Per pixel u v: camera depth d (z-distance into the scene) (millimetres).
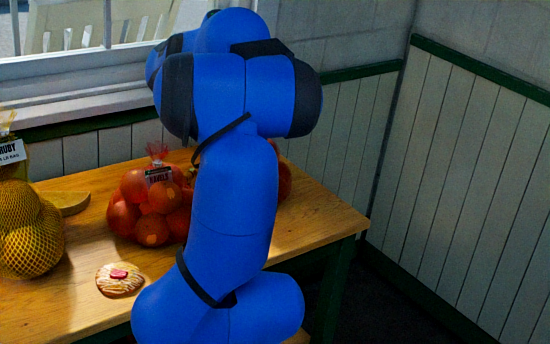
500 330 2273
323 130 2258
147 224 1384
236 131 799
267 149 793
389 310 2518
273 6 1863
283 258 1471
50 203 1369
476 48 2109
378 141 2488
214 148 785
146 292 910
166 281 899
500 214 2165
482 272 2279
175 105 790
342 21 2079
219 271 840
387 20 2209
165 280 903
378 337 2383
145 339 891
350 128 2345
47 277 1302
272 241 1496
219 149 780
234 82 795
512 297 2201
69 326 1195
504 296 2227
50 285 1283
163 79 796
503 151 2102
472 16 2094
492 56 2069
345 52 2156
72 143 1672
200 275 854
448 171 2299
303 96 813
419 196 2435
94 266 1348
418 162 2401
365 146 2452
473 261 2300
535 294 2126
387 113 2439
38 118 1528
